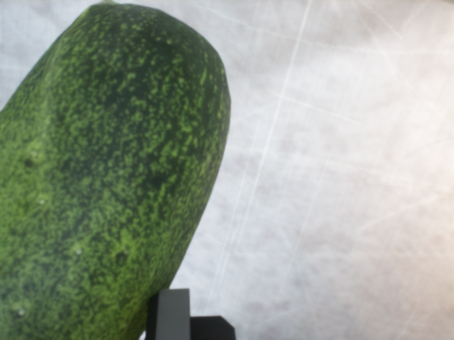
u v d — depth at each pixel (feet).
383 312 0.801
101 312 0.446
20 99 0.477
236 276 0.830
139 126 0.452
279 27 0.653
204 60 0.484
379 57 0.644
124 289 0.452
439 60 0.631
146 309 0.478
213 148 0.487
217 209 0.784
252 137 0.724
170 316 0.450
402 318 0.798
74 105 0.454
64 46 0.479
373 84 0.659
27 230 0.436
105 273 0.442
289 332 0.855
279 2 0.641
